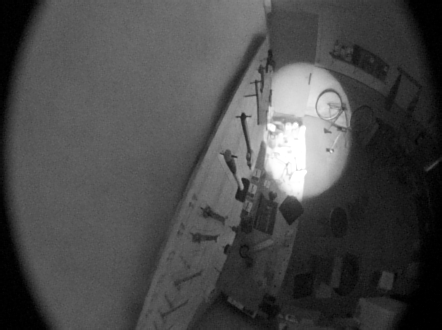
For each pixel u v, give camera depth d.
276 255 0.771
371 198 0.715
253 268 0.790
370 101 0.747
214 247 0.466
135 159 0.150
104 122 0.092
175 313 0.238
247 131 0.427
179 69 0.193
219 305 0.985
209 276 0.497
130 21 0.077
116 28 0.063
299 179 0.978
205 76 0.267
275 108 2.662
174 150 0.228
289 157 1.178
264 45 0.695
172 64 0.175
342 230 0.731
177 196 0.257
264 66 0.766
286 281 1.061
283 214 0.917
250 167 0.580
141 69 0.126
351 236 0.779
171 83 0.186
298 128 1.303
